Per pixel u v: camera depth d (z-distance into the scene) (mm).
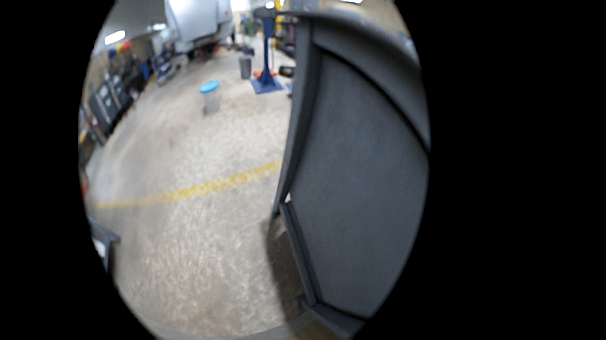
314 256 353
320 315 187
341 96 184
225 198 851
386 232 80
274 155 1064
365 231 134
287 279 499
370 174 133
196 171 998
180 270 501
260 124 1319
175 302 344
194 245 629
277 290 464
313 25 155
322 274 285
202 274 516
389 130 87
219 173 982
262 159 1046
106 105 1405
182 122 1471
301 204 451
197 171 998
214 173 983
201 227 713
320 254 310
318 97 259
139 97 3073
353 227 171
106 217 485
